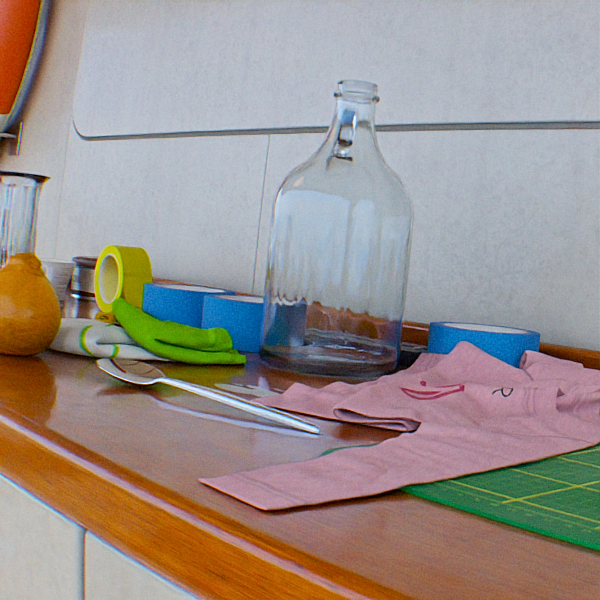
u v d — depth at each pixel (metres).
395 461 0.473
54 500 0.432
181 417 0.535
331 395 0.647
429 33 1.083
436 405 0.617
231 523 0.350
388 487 0.424
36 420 0.467
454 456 0.501
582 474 0.500
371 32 1.142
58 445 0.435
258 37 1.281
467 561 0.339
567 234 0.959
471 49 1.043
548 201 0.975
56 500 0.430
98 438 0.450
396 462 0.471
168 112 1.408
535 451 0.538
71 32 1.666
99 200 1.535
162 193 1.410
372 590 0.301
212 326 0.894
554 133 0.977
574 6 0.965
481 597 0.302
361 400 0.604
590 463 0.532
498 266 1.008
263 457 0.464
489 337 0.839
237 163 1.295
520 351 0.852
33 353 0.675
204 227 1.333
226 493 0.388
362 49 1.149
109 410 0.524
